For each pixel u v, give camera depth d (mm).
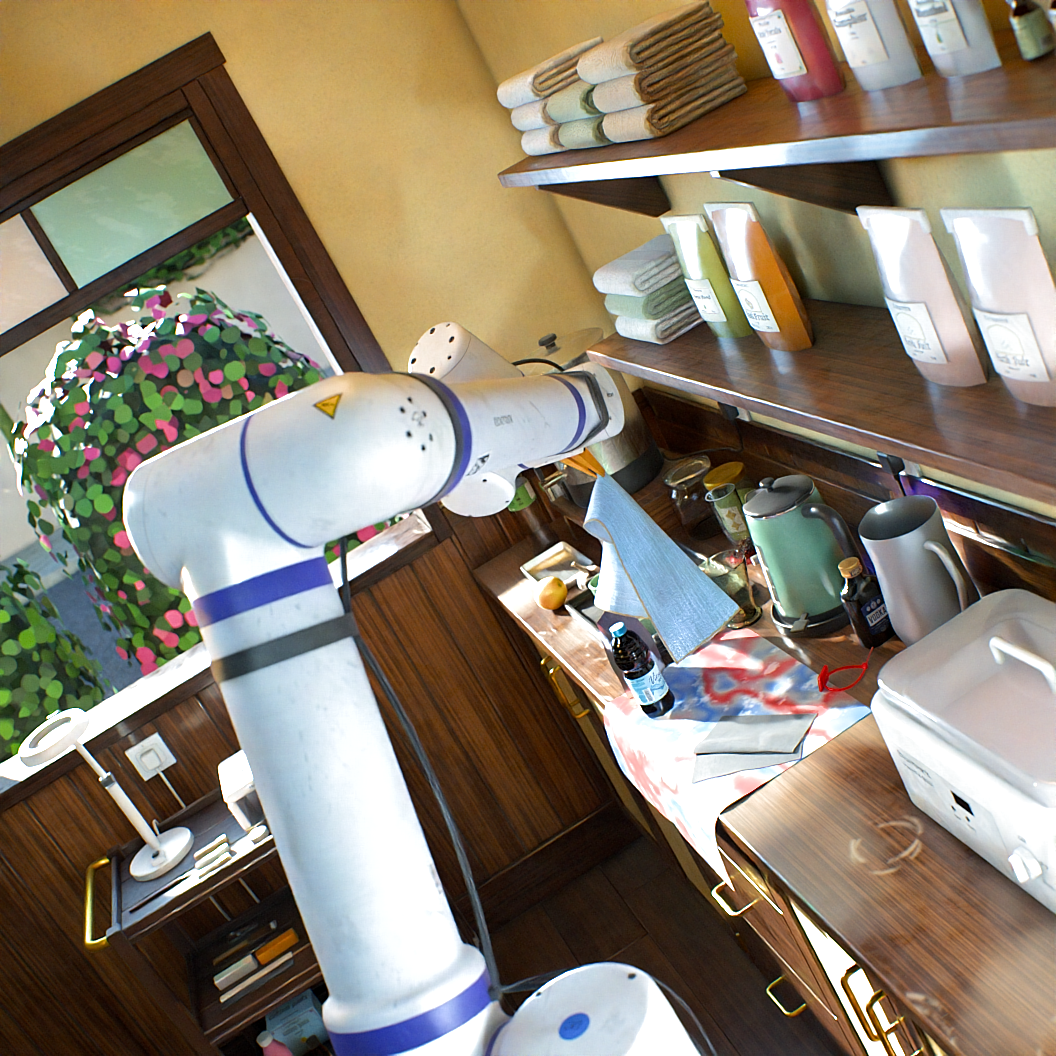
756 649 2108
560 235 2898
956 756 1385
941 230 1558
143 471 1184
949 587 1773
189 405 3888
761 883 1946
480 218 2838
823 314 1880
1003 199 1410
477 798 3162
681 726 2009
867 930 1457
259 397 4010
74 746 2584
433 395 1177
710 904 2721
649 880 3145
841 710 1849
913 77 1219
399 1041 1115
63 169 2565
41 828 2872
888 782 1664
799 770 1777
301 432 1090
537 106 2007
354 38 2674
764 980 2672
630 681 2049
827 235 1828
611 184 2239
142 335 4011
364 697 1174
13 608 4071
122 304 10607
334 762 1136
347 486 1087
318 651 1147
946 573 1769
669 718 2051
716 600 2059
